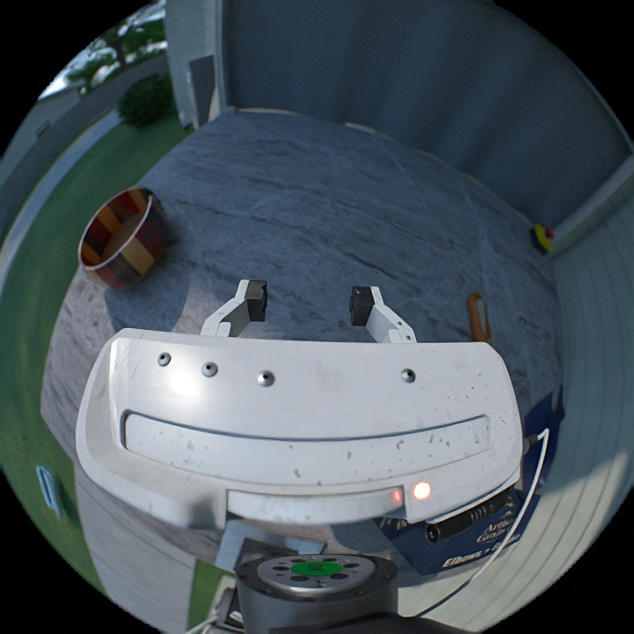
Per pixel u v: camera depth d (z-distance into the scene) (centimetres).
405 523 9.1
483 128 32.6
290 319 29.9
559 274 72.9
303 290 31.3
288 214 35.2
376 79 33.5
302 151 41.8
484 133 33.8
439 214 40.4
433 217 39.7
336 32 20.5
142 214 30.5
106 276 21.5
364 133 48.1
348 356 8.5
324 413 6.9
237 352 8.1
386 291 32.8
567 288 65.5
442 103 32.4
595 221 38.8
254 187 36.6
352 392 7.5
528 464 24.9
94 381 5.5
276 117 47.4
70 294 25.4
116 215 26.9
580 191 25.3
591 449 23.6
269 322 29.4
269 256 32.4
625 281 23.5
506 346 32.9
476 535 5.5
